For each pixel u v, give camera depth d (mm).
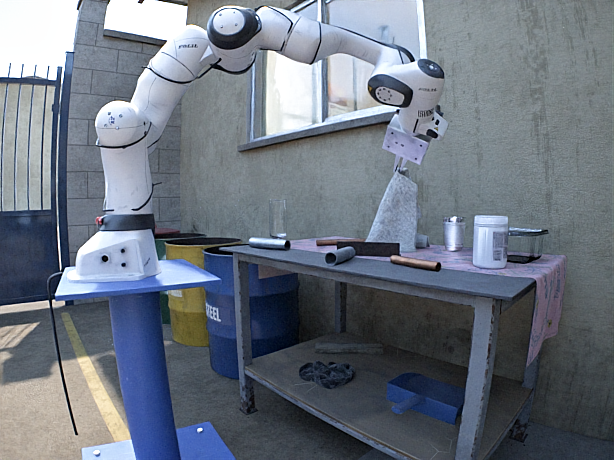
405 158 998
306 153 1865
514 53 1067
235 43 721
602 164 902
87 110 2480
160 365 801
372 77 812
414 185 1065
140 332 759
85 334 1918
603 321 914
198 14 2789
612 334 891
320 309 1853
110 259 718
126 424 1095
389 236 1110
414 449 748
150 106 784
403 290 730
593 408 918
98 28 2442
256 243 1208
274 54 2386
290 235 1996
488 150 1179
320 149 1789
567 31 921
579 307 973
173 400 1297
